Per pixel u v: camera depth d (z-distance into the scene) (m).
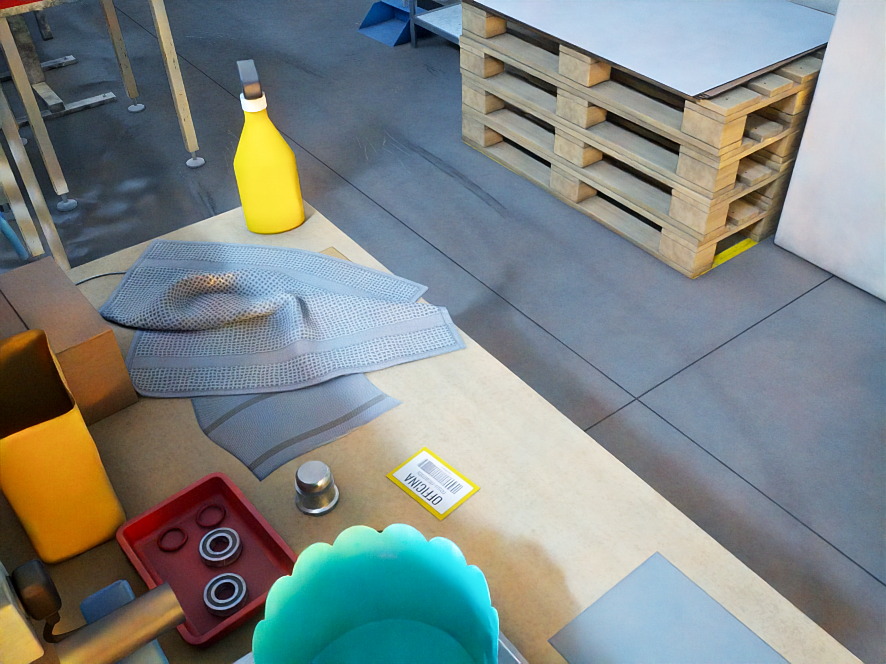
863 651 1.698
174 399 1.065
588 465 0.967
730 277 2.658
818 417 2.190
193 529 0.907
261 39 4.275
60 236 2.925
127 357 1.124
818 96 2.442
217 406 1.053
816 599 1.788
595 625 0.813
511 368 2.359
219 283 1.208
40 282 1.060
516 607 0.830
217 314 1.155
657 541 0.886
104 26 4.458
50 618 0.684
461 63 3.174
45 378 0.918
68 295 1.038
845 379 2.295
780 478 2.039
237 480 0.962
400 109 3.628
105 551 0.892
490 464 0.971
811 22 2.687
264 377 1.088
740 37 2.608
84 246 2.875
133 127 3.552
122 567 0.876
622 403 2.244
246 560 0.876
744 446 2.119
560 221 2.927
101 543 0.895
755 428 2.165
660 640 0.800
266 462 0.981
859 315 2.501
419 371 1.094
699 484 2.030
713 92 2.325
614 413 2.217
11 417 0.921
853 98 2.359
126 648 0.507
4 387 0.896
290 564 0.850
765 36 2.609
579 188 2.934
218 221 1.382
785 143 2.575
